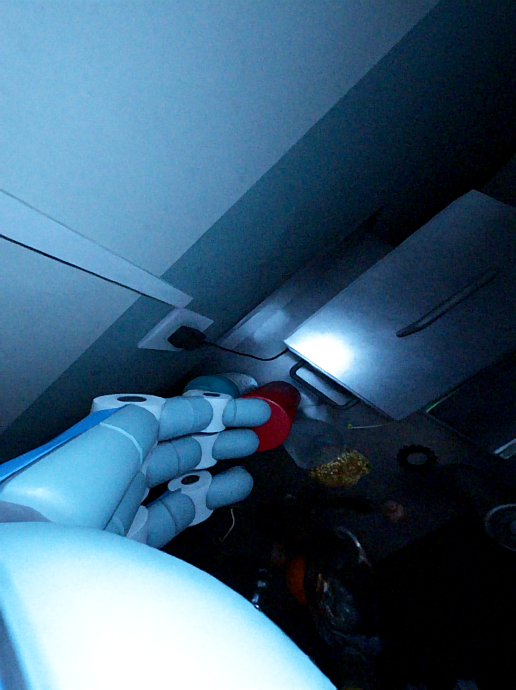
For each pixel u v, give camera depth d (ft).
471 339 0.688
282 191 0.675
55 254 0.401
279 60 0.403
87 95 0.301
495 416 1.236
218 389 1.055
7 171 0.312
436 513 1.307
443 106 0.834
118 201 0.427
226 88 0.389
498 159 2.080
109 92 0.311
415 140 0.907
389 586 3.951
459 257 0.697
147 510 0.337
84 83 0.292
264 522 1.535
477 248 0.687
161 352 1.046
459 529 3.721
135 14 0.274
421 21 0.508
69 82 0.284
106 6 0.258
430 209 2.028
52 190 0.357
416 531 1.330
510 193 2.283
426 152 1.055
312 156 0.636
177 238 0.581
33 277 0.444
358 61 0.495
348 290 0.771
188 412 0.335
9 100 0.268
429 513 1.315
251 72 0.392
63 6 0.242
